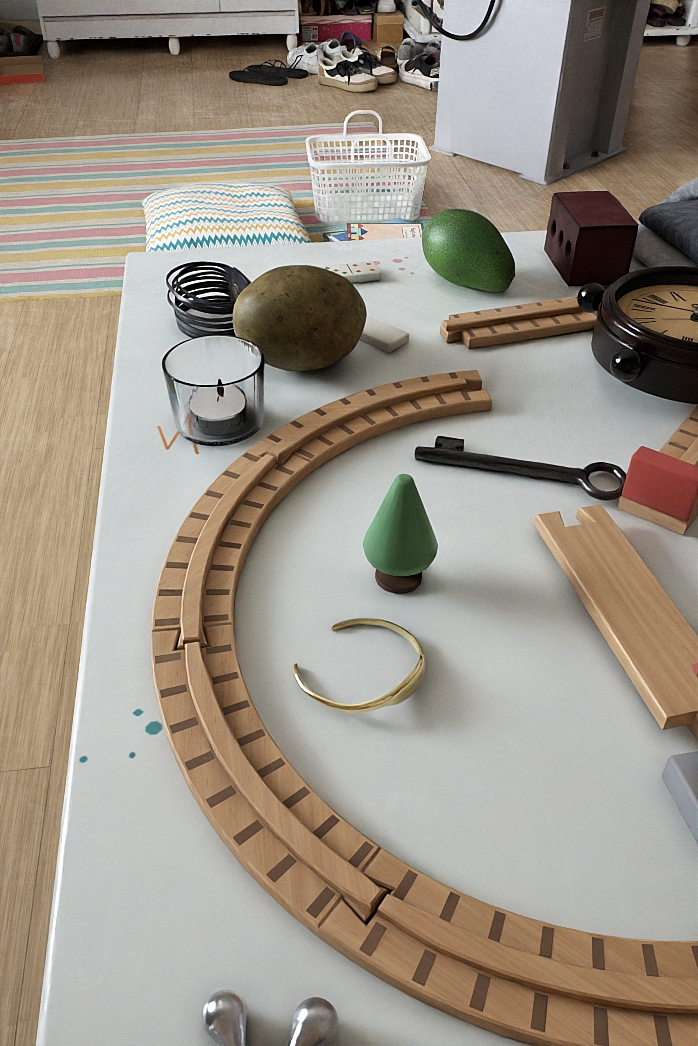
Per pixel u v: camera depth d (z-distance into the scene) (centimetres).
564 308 67.7
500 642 43.7
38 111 303.8
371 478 53.7
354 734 39.5
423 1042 30.0
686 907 33.6
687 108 309.6
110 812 36.6
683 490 48.2
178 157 267.4
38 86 327.2
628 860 35.0
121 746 39.0
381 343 65.0
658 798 37.2
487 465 53.8
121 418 58.5
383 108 308.1
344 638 43.9
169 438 56.8
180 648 42.3
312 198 242.7
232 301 64.4
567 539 47.4
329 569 47.6
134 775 37.9
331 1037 29.2
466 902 32.8
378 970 31.1
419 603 45.7
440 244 70.4
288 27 361.1
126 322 68.5
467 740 39.3
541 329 66.4
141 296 71.9
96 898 33.8
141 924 33.0
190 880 34.3
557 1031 29.5
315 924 32.2
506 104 249.6
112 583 46.7
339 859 33.5
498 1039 30.1
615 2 247.5
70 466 150.8
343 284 60.4
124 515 51.0
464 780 37.8
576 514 49.9
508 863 34.9
